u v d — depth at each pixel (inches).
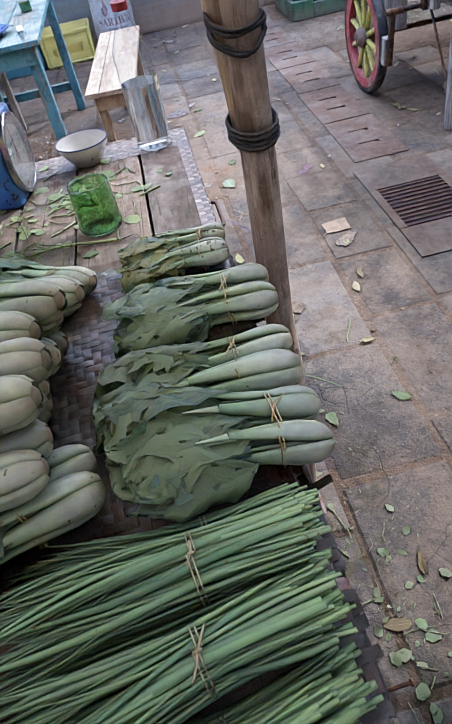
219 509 25.00
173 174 49.78
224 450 23.69
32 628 19.22
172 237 38.85
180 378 28.76
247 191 35.46
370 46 122.75
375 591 50.65
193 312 32.48
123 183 49.78
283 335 29.66
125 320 34.76
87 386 32.01
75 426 29.91
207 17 30.33
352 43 132.86
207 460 22.99
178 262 36.88
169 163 51.51
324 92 135.29
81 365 33.30
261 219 36.16
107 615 19.06
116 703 16.87
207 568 19.78
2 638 19.14
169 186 48.26
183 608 19.85
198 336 32.94
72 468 25.18
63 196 49.91
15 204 49.37
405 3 118.60
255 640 17.69
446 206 92.38
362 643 20.23
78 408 30.88
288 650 17.85
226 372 27.98
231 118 34.55
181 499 22.39
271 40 171.13
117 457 23.35
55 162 55.72
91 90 109.95
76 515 23.40
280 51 162.36
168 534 23.03
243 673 17.54
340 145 114.36
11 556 22.85
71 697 17.68
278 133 33.48
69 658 18.71
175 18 199.34
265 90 31.37
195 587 19.52
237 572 20.01
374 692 19.01
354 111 124.77
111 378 29.97
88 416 30.29
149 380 29.49
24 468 22.01
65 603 19.43
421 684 45.03
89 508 23.63
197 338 32.99
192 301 32.89
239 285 32.88
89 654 20.23
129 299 34.34
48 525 23.06
